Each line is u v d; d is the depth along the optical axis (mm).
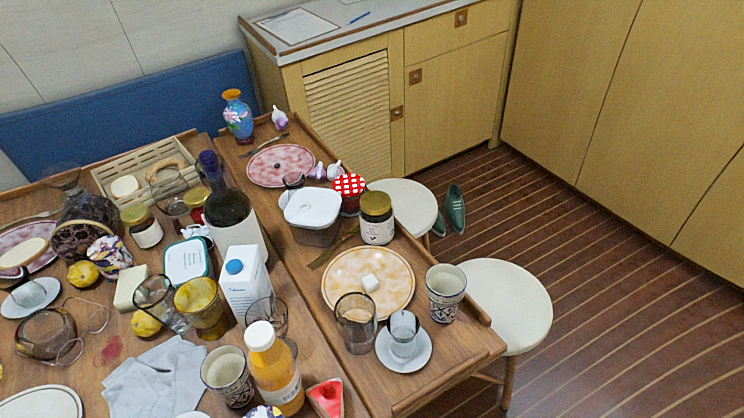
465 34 1950
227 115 1381
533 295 1282
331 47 1642
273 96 1876
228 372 827
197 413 785
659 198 1765
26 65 1606
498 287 1312
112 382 892
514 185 2287
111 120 1756
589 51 1777
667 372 1544
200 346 916
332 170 1272
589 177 2019
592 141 1929
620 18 1628
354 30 1650
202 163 831
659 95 1613
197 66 1818
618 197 1925
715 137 1527
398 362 862
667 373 1542
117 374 904
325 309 971
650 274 1825
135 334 931
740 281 1665
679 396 1492
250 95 1983
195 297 940
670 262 1861
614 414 1457
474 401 1518
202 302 952
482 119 2338
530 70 2077
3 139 1627
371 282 972
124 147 1841
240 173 1359
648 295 1757
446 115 2185
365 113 1936
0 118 1615
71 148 1744
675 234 1771
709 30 1440
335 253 1087
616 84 1732
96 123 1736
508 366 1330
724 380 1529
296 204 1071
